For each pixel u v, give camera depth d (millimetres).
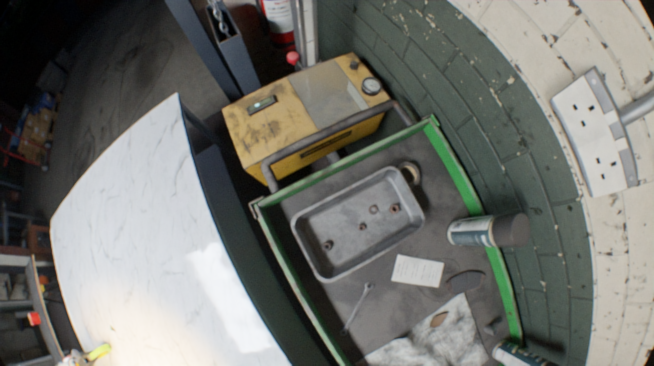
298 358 890
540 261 278
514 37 175
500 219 270
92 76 1652
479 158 382
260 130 506
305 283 410
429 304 398
